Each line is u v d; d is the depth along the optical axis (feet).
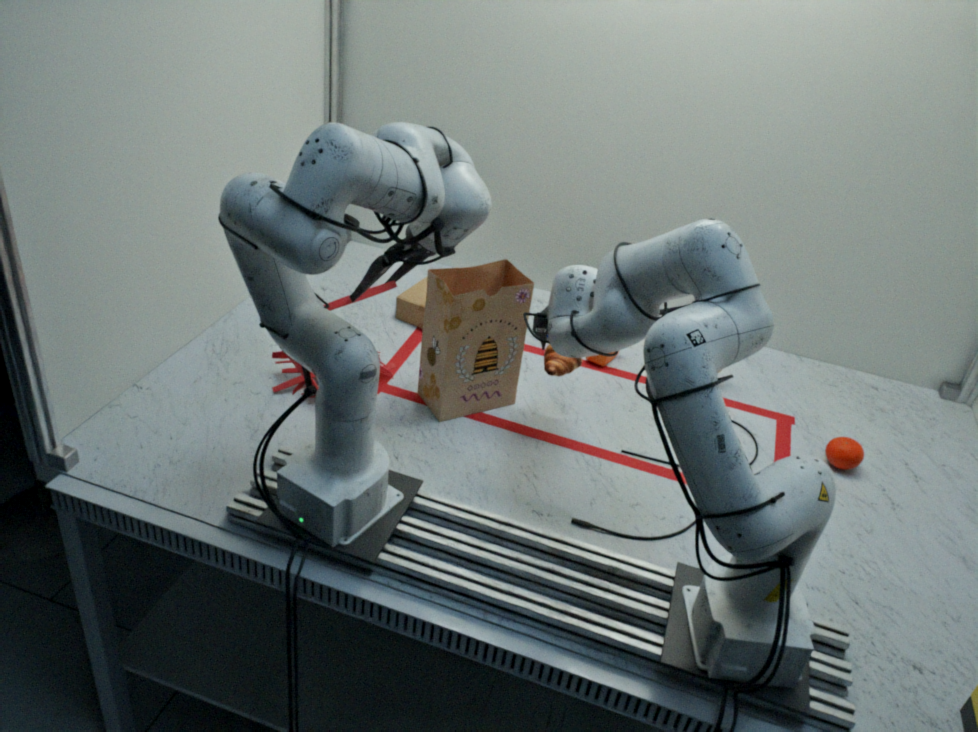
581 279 3.508
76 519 4.172
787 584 2.937
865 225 5.154
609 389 5.086
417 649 5.312
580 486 4.284
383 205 3.023
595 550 3.770
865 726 3.271
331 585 3.562
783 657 3.134
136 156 4.104
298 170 2.788
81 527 4.228
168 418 4.366
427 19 5.395
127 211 4.148
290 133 5.484
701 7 4.845
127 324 4.385
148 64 4.014
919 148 4.846
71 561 4.370
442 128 5.735
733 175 5.259
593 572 3.753
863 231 5.175
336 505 3.456
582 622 3.413
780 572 2.983
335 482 3.566
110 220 4.047
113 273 4.171
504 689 5.139
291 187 2.797
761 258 5.466
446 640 3.490
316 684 5.019
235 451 4.206
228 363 4.852
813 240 5.301
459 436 4.520
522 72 5.366
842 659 3.536
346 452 3.511
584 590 3.560
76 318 4.003
